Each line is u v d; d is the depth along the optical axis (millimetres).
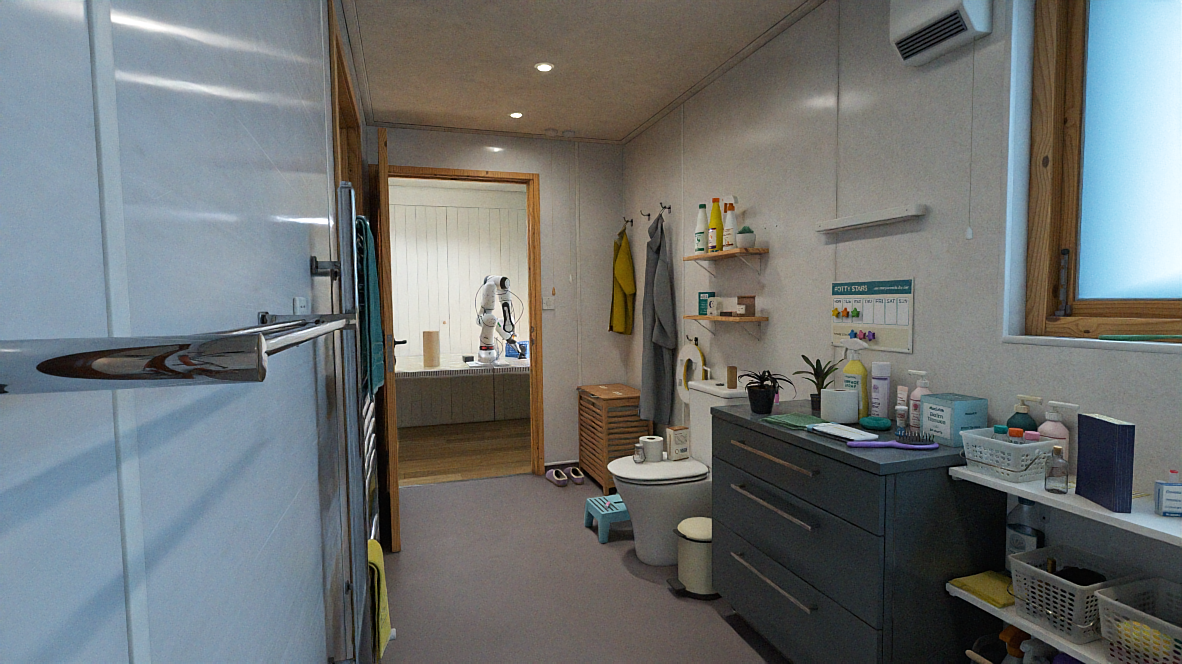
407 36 2371
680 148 3217
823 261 2155
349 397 1176
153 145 437
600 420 3596
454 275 5554
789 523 1715
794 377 2337
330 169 1571
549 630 2080
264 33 824
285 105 963
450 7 2143
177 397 467
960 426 1511
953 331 1655
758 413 1986
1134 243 1354
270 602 751
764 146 2480
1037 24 1486
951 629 1480
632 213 3910
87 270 340
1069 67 1460
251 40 748
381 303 3617
